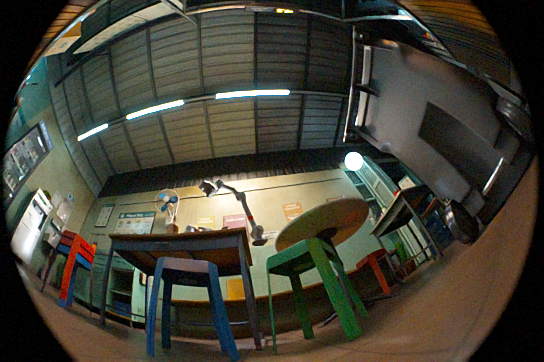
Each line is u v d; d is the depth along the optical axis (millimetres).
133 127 2768
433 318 119
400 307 363
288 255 651
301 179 3256
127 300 1192
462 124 336
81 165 2101
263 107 3321
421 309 206
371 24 1979
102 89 1901
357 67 756
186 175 3377
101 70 1609
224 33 2143
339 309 398
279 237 1158
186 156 3622
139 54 1855
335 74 3023
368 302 770
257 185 3107
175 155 3528
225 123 3346
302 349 381
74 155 1830
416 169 653
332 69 2929
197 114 3091
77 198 1875
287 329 1340
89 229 1899
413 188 1248
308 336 583
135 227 2186
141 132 2912
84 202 2112
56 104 949
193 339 938
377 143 907
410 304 314
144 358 163
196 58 2337
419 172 635
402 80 557
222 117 3244
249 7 872
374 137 921
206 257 1186
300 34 2371
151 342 252
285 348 460
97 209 2321
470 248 259
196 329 1239
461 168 389
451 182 423
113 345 143
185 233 954
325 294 1658
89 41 542
